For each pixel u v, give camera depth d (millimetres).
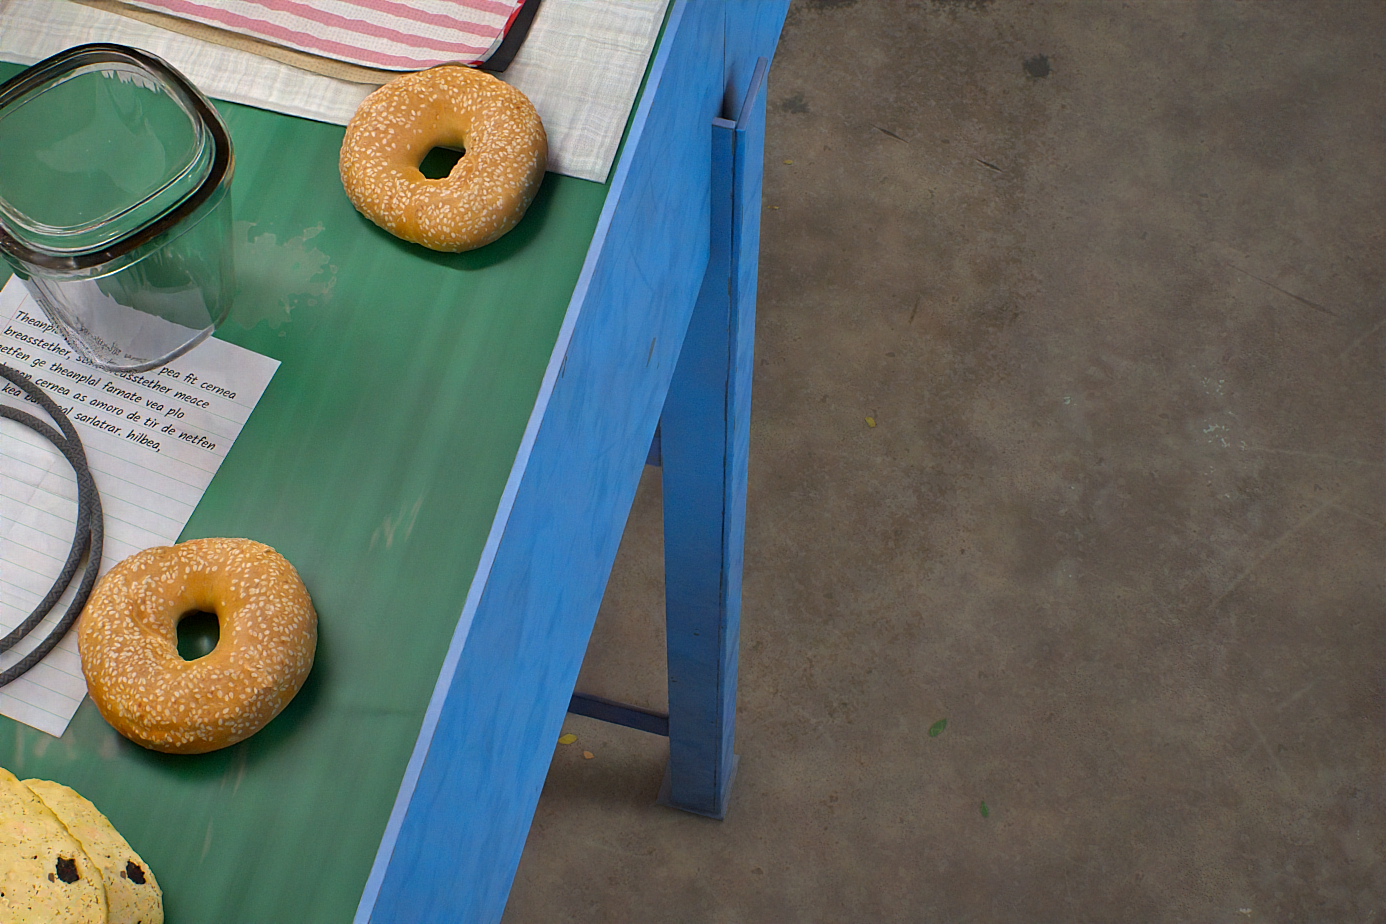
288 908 738
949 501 1939
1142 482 1947
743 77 1009
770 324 2035
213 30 929
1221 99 2165
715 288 1063
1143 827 1785
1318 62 2188
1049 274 2061
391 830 648
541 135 878
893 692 1847
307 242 877
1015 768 1811
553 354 732
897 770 1811
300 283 867
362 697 777
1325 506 1933
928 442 1970
